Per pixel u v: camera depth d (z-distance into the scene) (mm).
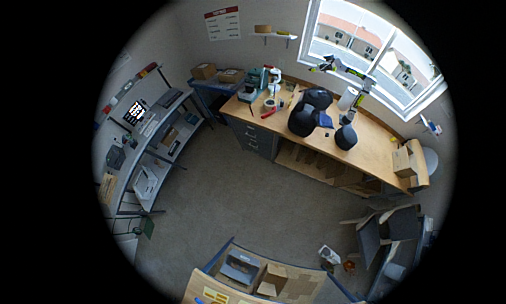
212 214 1176
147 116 727
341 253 1004
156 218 952
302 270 789
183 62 984
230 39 763
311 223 1227
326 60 501
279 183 1450
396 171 630
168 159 1083
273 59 892
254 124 772
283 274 669
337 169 1154
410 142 700
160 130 798
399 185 609
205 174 1404
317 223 1228
